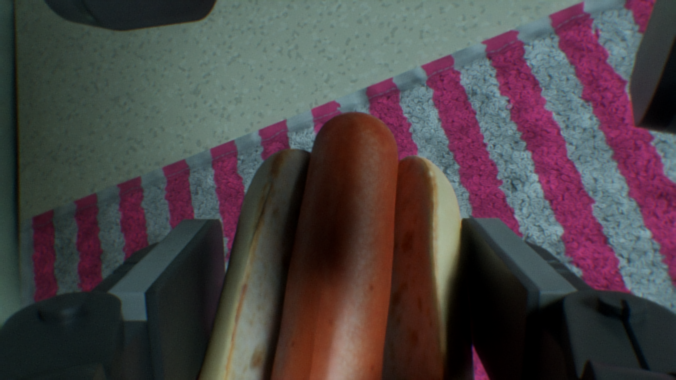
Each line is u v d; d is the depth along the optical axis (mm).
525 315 67
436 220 92
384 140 98
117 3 55
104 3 54
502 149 205
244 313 87
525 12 223
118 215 255
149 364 68
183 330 77
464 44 227
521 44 215
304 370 76
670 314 58
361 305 82
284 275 97
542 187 196
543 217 193
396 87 227
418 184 99
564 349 57
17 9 330
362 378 78
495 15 227
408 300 93
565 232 189
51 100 298
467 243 96
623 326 55
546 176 197
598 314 57
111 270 247
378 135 98
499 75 214
